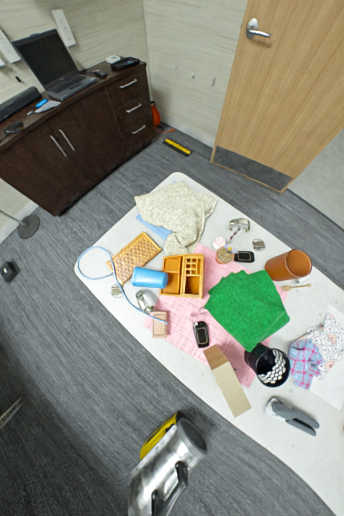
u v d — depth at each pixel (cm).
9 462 78.0
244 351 40.8
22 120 74.8
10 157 75.9
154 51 114.7
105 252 50.0
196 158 160.1
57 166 103.7
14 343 102.7
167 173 153.2
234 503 73.1
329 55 56.9
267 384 31.4
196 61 104.1
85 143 109.0
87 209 140.2
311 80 66.8
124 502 72.9
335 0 48.4
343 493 29.5
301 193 147.4
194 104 137.8
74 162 112.3
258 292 43.6
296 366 36.8
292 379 38.3
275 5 53.3
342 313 43.7
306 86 70.1
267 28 58.7
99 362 101.4
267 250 50.3
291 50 61.1
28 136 76.8
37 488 74.5
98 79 87.5
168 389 96.7
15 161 79.5
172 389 96.7
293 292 46.0
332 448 31.9
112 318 111.0
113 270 46.0
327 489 29.6
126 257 47.9
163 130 175.4
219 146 135.1
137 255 48.1
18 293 115.3
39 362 99.5
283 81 73.6
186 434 67.2
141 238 49.8
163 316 41.6
